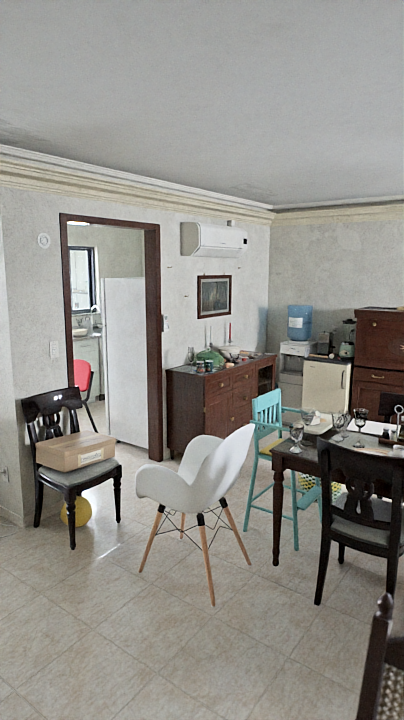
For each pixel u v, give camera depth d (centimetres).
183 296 431.6
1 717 185.6
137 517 334.8
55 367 326.6
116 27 138.8
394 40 146.1
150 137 255.5
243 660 213.0
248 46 150.4
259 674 205.7
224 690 197.8
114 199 348.7
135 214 371.2
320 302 522.2
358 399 466.9
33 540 306.2
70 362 335.3
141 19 134.3
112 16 132.7
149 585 263.1
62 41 147.5
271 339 566.1
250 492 309.4
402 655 93.7
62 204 316.1
